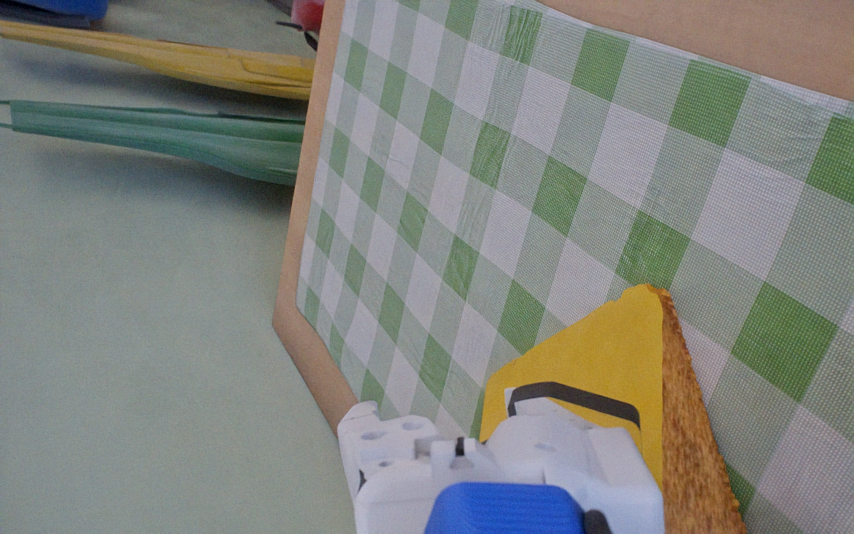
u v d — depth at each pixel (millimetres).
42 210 1048
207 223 1131
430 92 584
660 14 393
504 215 499
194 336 845
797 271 322
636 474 181
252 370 810
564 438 190
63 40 1618
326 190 753
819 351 314
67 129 1137
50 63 1731
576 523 138
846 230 304
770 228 333
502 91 503
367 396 670
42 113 1181
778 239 330
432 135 580
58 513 584
